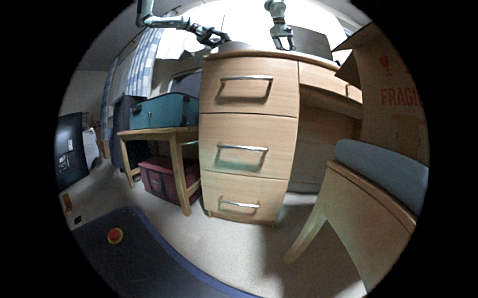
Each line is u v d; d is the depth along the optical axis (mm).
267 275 227
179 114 389
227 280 208
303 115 616
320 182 739
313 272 195
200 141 384
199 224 453
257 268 259
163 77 733
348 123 552
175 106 367
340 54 418
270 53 257
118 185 548
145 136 420
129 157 620
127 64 764
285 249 333
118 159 704
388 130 66
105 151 952
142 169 545
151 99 361
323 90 276
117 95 935
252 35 532
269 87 299
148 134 412
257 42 549
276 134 333
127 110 529
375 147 81
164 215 453
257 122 334
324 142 629
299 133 650
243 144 360
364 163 96
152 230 145
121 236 90
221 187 417
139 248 93
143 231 132
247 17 463
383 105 66
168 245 128
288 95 295
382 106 69
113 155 756
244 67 293
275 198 390
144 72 626
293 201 662
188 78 664
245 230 446
